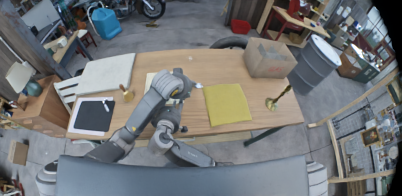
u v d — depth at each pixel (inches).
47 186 4.48
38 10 55.73
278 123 25.69
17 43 17.60
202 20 102.87
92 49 89.41
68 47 40.54
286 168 4.07
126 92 26.33
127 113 26.68
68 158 4.19
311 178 5.18
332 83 77.96
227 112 26.64
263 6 78.08
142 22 102.96
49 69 32.51
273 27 95.59
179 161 16.43
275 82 30.53
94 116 26.16
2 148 48.36
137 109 16.22
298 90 69.49
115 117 26.28
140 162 54.74
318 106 67.05
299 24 61.05
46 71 32.81
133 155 55.95
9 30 12.49
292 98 28.55
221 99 27.91
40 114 27.81
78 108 27.21
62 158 4.15
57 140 57.01
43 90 31.31
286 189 3.73
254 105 27.53
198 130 25.23
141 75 30.91
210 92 28.62
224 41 45.00
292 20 60.39
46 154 52.75
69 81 34.12
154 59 33.20
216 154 56.43
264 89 29.43
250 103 27.73
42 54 26.44
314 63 50.10
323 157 52.28
